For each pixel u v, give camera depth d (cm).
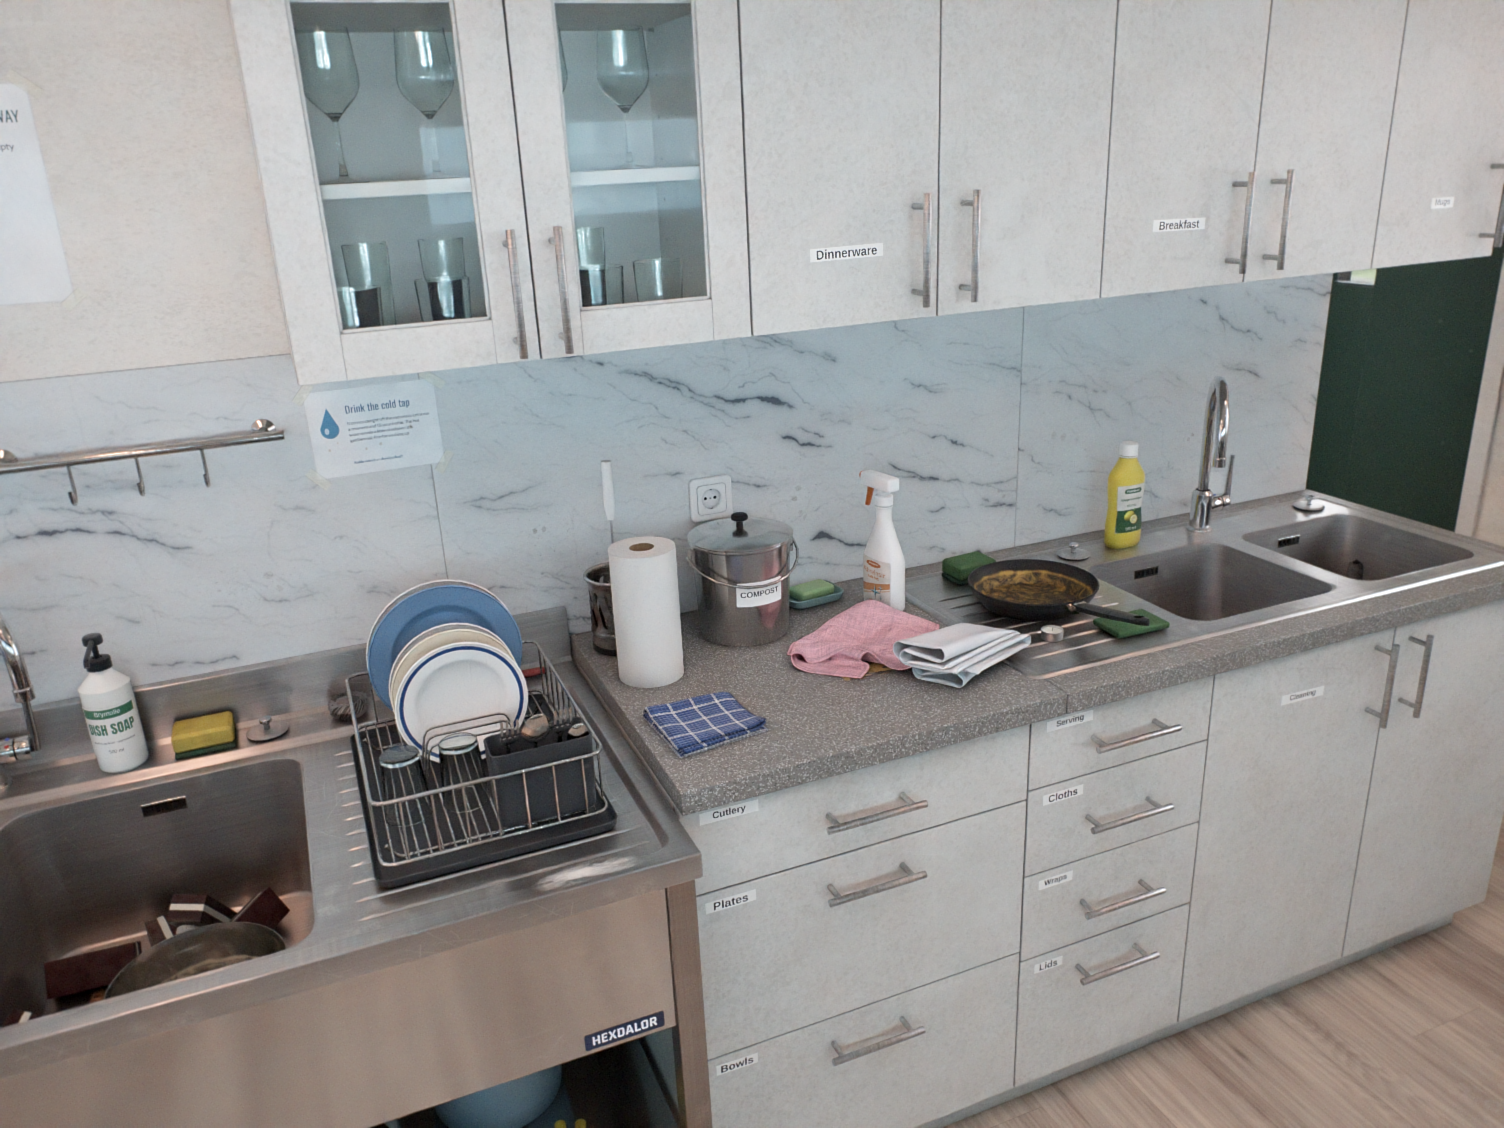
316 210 139.5
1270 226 198.7
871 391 218.9
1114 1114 210.4
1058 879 192.4
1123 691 182.2
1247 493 266.4
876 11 159.6
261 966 130.8
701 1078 161.6
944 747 173.7
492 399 191.0
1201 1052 223.6
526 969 145.5
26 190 157.9
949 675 184.0
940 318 220.0
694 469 209.3
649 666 185.1
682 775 159.4
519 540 200.3
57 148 158.0
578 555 205.5
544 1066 151.2
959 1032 194.3
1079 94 176.1
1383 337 388.0
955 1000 191.5
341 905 143.4
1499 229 215.5
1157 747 192.2
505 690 169.1
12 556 170.1
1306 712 204.8
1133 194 185.6
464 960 141.6
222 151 165.8
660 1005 155.8
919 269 174.4
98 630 177.8
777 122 158.8
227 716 183.6
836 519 224.5
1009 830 184.4
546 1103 190.9
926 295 171.3
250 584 184.7
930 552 235.8
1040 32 170.4
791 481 218.0
